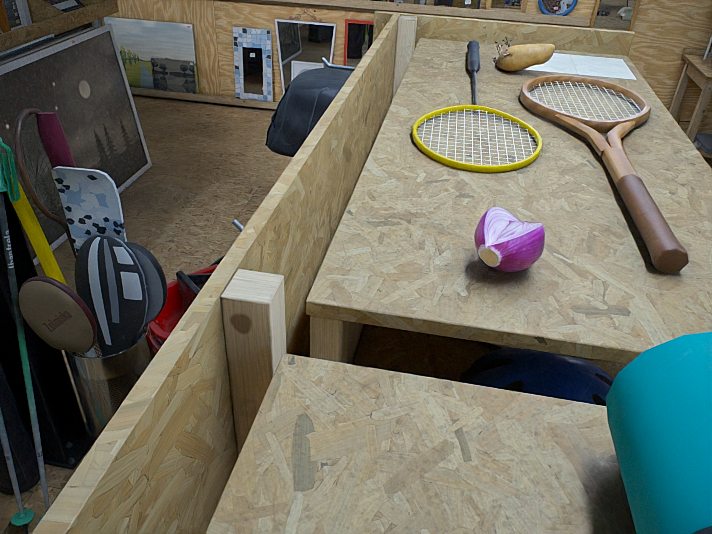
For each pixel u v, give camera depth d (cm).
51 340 169.0
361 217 70.3
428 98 108.1
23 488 198.8
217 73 513.7
